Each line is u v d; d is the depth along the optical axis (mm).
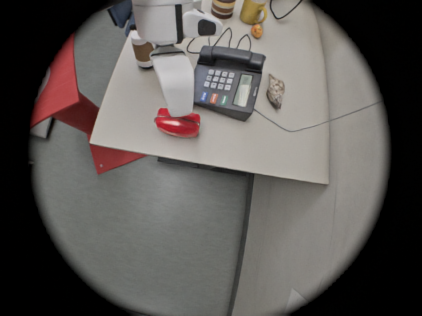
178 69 216
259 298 705
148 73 474
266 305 628
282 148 484
